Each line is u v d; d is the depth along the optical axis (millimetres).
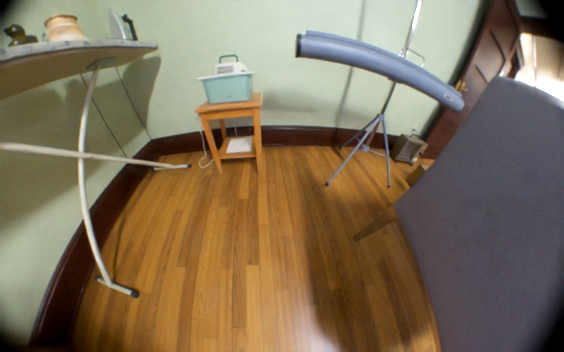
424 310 256
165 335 235
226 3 360
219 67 436
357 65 362
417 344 171
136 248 449
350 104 869
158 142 922
